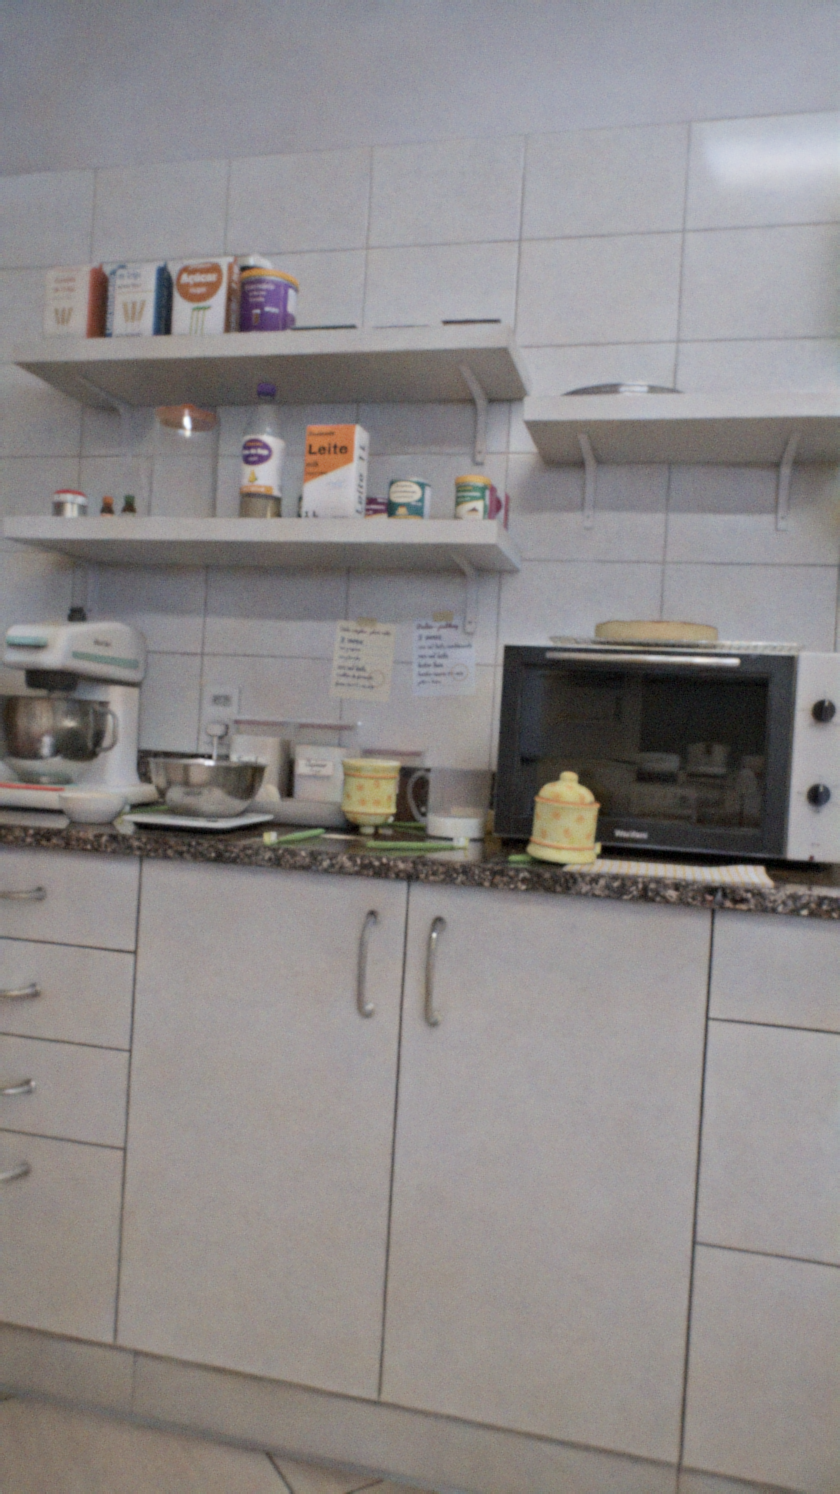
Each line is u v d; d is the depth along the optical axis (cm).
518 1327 140.8
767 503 189.1
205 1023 151.5
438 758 203.2
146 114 218.3
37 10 224.4
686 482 192.4
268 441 185.8
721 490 191.0
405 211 205.1
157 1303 153.1
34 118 224.5
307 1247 147.8
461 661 202.0
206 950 151.5
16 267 225.2
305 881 148.0
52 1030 157.3
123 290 196.0
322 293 209.0
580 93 197.4
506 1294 141.1
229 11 214.1
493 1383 141.5
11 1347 166.1
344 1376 146.4
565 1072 139.4
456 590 202.4
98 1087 155.5
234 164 213.5
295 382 196.6
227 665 213.5
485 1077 141.9
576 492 197.1
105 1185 155.2
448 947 143.2
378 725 206.0
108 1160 155.1
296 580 210.1
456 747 202.3
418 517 181.5
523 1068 140.7
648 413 167.6
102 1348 162.4
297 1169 148.2
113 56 220.2
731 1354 134.3
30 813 172.4
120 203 219.5
